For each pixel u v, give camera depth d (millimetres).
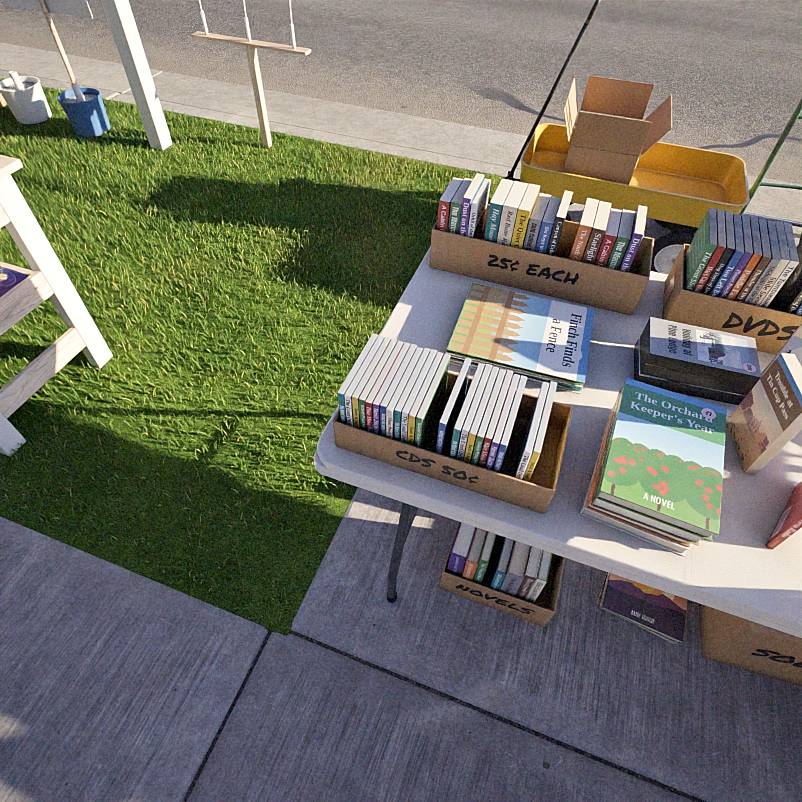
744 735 1280
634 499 739
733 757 1251
